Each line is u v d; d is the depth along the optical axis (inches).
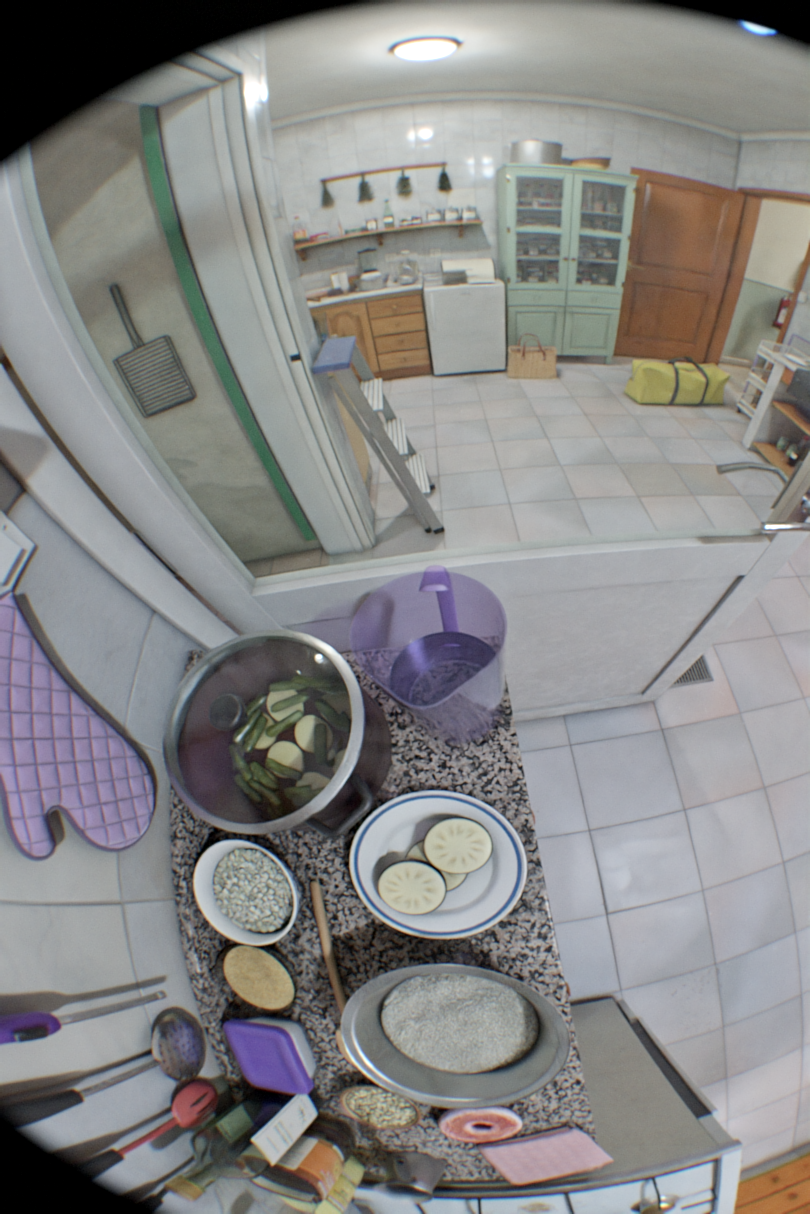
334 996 12.58
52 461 8.64
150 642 16.00
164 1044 5.75
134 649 14.77
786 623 62.12
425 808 17.02
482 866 16.00
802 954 34.87
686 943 38.21
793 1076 21.93
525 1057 10.13
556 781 50.22
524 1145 6.98
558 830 46.97
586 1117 8.46
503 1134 7.49
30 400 24.56
